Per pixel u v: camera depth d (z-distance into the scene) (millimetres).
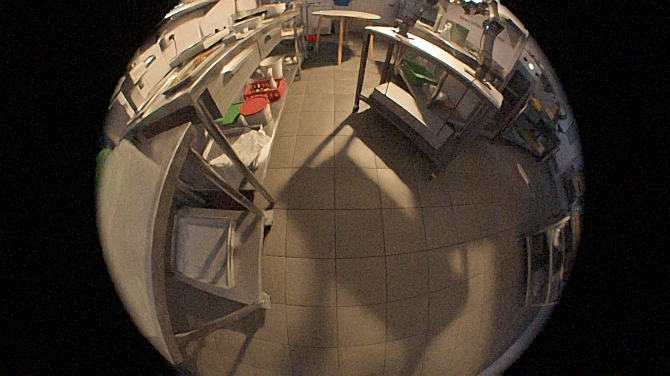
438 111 1236
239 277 652
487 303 741
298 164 1151
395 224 1014
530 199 1181
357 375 569
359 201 1065
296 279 850
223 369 432
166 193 193
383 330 732
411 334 709
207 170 362
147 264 118
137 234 133
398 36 608
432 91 1288
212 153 839
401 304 805
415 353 635
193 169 845
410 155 1241
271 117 1046
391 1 1843
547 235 650
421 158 1238
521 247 924
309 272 873
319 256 915
